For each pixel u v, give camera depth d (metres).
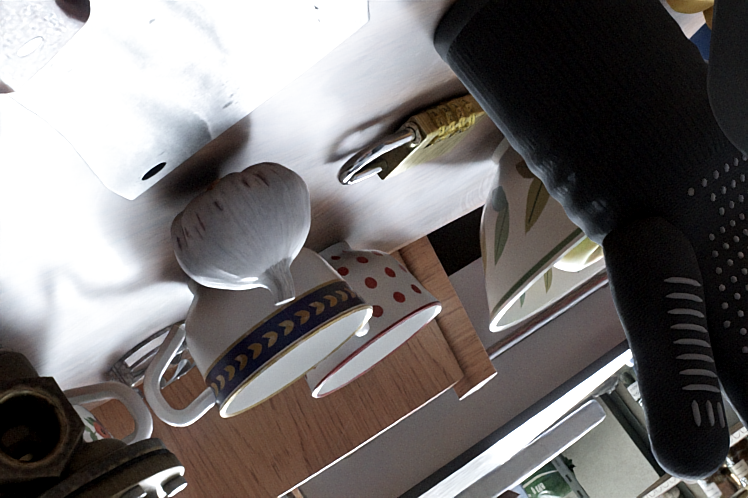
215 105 0.561
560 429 2.382
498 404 1.331
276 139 0.661
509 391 1.340
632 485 4.381
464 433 1.307
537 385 1.352
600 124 0.630
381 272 0.883
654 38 0.638
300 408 1.012
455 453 1.296
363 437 1.029
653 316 0.607
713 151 0.630
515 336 1.335
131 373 0.810
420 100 0.753
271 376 0.804
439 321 1.073
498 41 0.645
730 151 0.638
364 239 0.942
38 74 0.426
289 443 0.999
